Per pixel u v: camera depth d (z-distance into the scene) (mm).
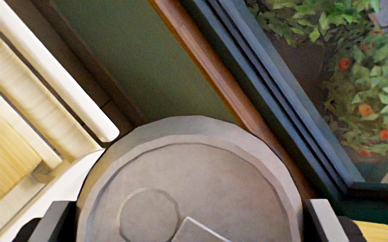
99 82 1224
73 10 1062
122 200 134
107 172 131
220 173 135
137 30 938
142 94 1117
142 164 135
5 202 850
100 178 131
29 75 446
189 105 1003
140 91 1114
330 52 1142
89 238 135
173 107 1057
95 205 133
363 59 984
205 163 135
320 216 142
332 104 1133
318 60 1124
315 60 1119
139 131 144
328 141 974
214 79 846
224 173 135
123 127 1261
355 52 996
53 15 1136
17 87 440
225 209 135
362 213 889
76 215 145
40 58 427
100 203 135
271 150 158
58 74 433
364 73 973
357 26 1006
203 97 943
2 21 414
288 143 895
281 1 889
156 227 134
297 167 922
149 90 1079
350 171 1000
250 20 906
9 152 627
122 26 967
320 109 1114
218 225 134
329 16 889
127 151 138
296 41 1094
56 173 607
